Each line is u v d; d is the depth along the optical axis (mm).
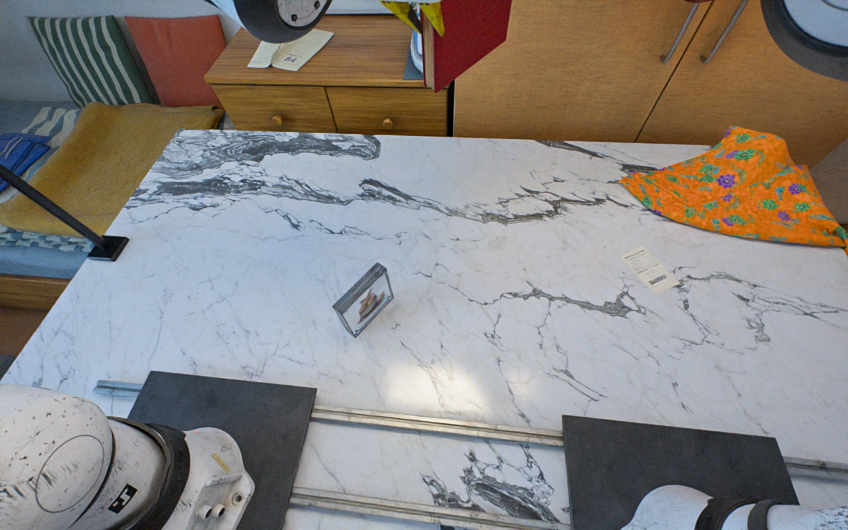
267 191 849
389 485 523
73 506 227
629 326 630
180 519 418
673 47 747
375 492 520
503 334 634
